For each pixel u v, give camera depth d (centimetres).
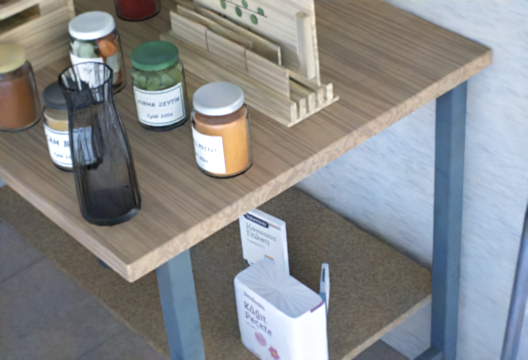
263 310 186.8
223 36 169.0
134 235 146.4
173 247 145.7
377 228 222.6
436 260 200.0
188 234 146.6
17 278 263.8
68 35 181.7
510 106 179.3
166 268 150.8
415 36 180.2
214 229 149.5
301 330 183.2
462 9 177.7
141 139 163.3
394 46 178.3
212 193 152.1
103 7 195.4
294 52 165.4
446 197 189.9
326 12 188.3
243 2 169.2
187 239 146.8
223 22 173.3
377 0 190.3
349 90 169.3
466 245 203.7
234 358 197.3
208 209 149.5
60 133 153.7
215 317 205.6
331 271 213.1
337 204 229.5
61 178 157.3
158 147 161.4
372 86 169.7
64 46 182.1
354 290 208.5
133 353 242.0
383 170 212.6
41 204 154.6
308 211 227.5
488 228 196.9
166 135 163.6
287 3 160.9
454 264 199.7
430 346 212.6
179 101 162.2
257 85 165.9
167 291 154.0
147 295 211.5
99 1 197.2
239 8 170.8
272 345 190.2
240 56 167.3
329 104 166.8
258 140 161.0
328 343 198.4
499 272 200.0
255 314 189.7
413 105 167.6
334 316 203.6
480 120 186.1
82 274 217.5
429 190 204.7
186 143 161.7
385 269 212.4
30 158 161.6
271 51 167.0
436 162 187.8
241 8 170.4
